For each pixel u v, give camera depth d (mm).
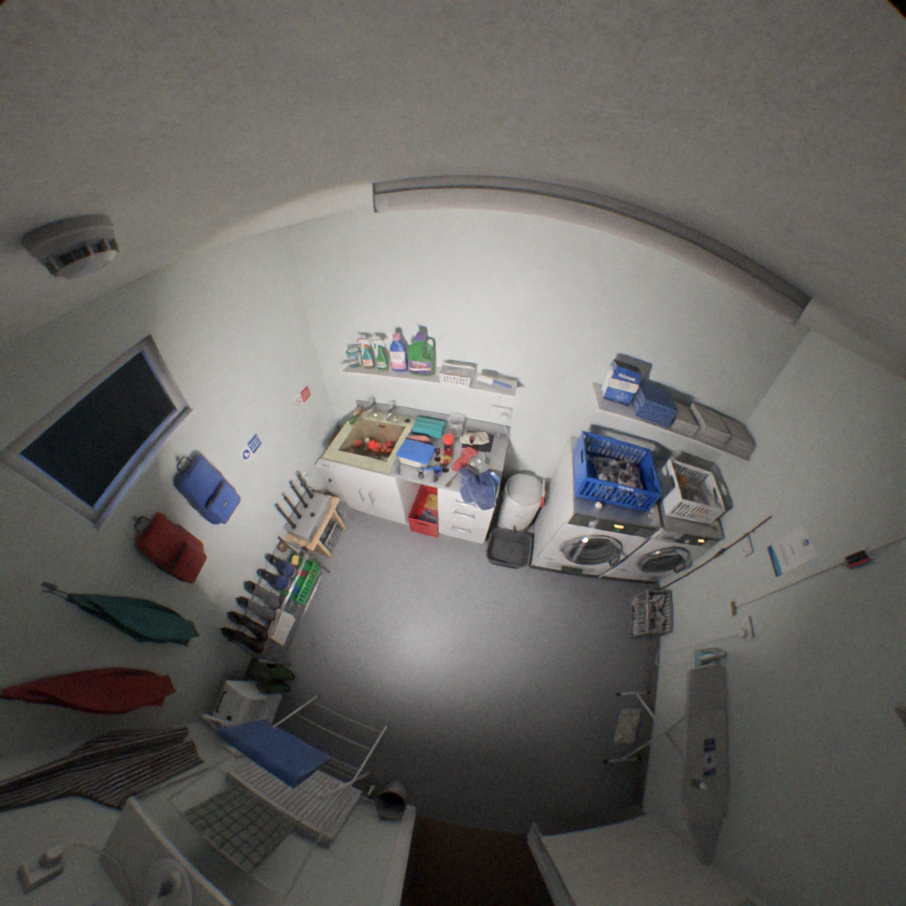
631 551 1681
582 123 103
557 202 388
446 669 1734
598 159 171
